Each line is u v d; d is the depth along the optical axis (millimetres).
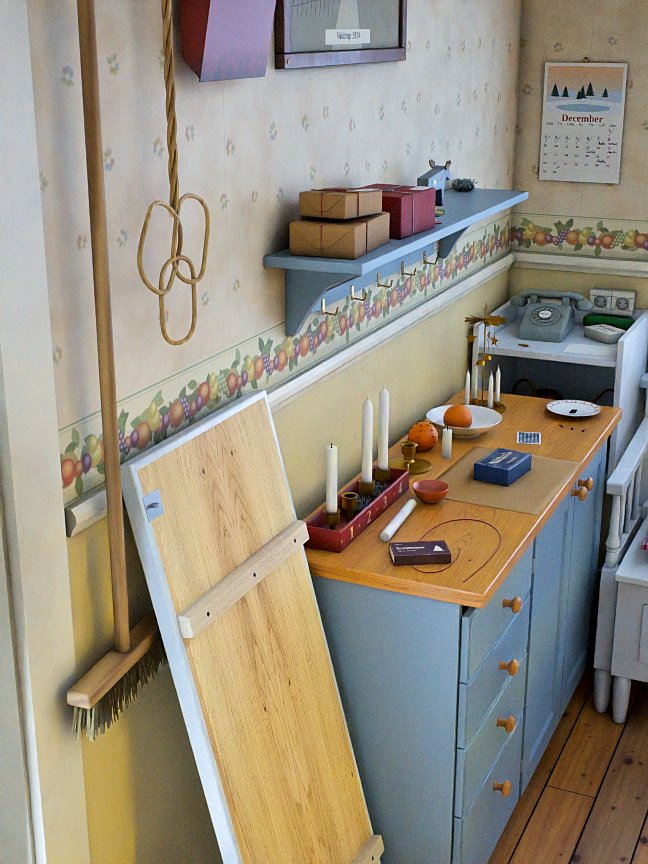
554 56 3547
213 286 2096
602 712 3382
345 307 2637
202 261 1960
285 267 2239
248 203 2172
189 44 1865
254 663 2099
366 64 2569
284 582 2219
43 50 1600
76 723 1812
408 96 2814
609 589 3253
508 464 2717
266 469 2205
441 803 2379
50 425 1688
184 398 2056
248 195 2168
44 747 1778
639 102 3484
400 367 3003
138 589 2000
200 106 1979
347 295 2619
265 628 2143
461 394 3367
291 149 2300
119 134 1782
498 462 2730
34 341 1631
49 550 1725
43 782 1787
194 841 2309
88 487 1829
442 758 2347
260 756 2084
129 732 2034
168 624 1907
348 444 2757
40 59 1597
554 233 3697
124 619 1866
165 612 1902
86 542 1843
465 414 2981
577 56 3520
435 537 2432
